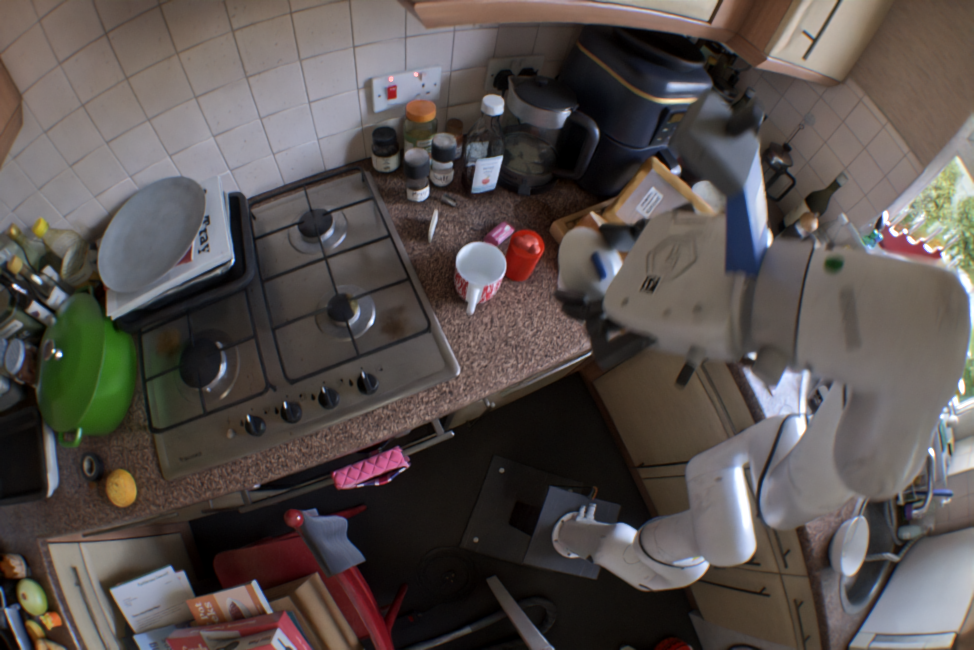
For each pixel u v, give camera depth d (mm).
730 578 861
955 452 402
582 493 1412
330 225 722
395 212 780
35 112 287
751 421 729
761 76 805
